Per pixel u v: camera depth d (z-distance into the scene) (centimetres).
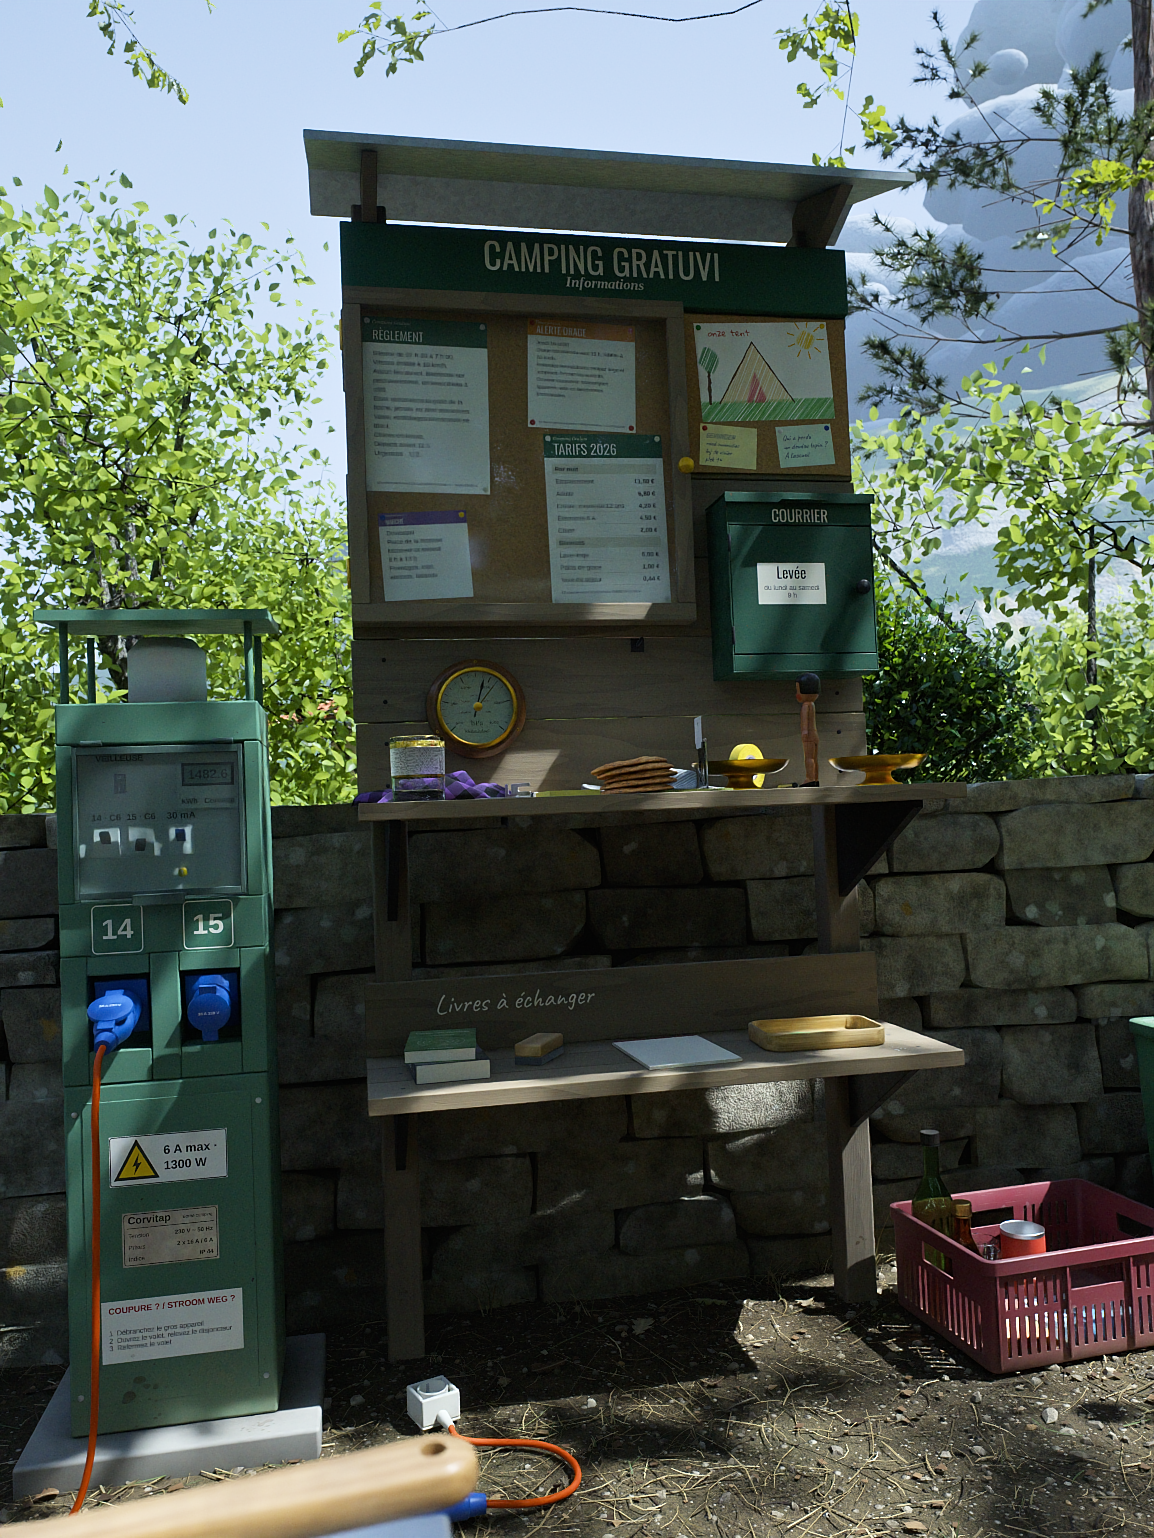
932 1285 191.6
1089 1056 234.3
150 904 162.9
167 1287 164.1
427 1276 208.4
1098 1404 167.7
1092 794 235.7
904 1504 144.5
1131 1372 176.8
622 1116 214.6
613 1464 156.9
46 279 598.9
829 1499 147.1
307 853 205.9
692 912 218.4
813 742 177.1
